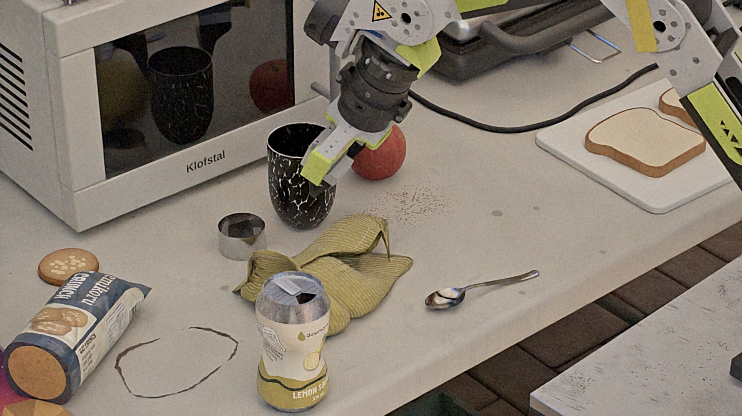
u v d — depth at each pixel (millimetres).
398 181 1875
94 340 1559
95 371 1591
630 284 2986
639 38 1466
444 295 1688
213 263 1740
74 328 1545
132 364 1600
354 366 1600
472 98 2032
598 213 1824
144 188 1791
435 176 1884
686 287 2988
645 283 2989
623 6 1458
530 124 1981
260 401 1556
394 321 1660
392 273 1719
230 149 1848
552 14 2125
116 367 1596
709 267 3032
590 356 1602
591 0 2164
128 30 1686
